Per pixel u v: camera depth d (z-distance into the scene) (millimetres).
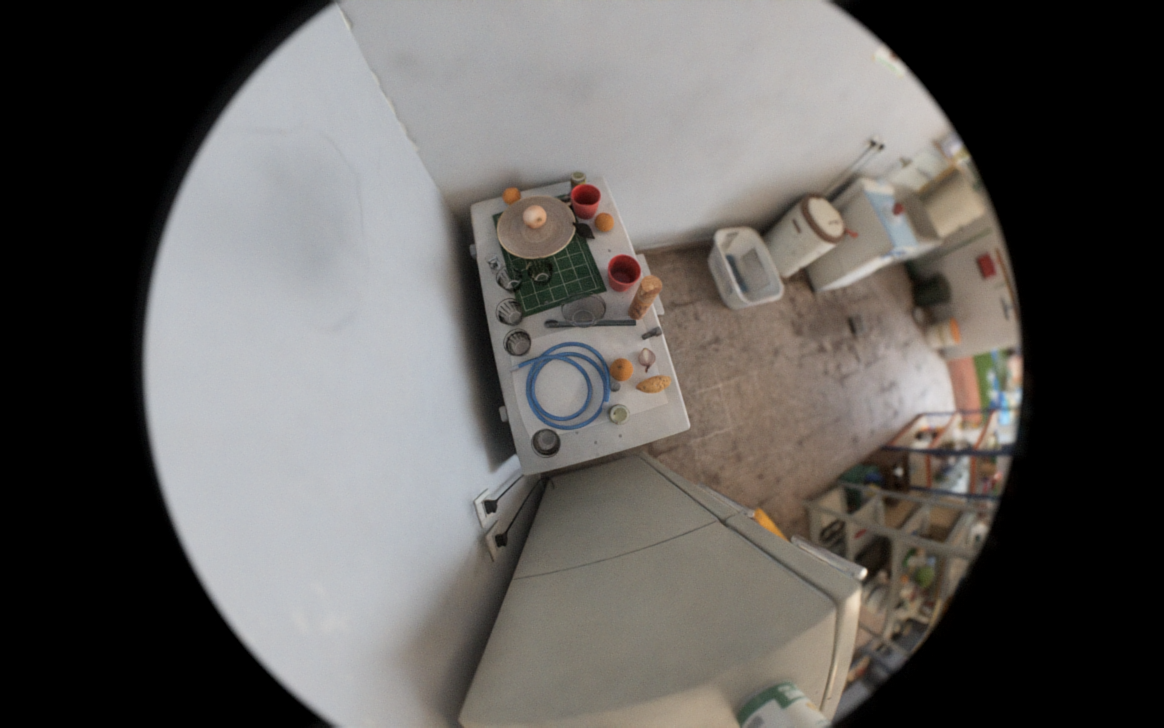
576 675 257
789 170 1156
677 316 1820
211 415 119
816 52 441
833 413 1739
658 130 862
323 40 187
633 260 846
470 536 552
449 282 878
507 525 805
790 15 330
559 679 253
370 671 159
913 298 1994
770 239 1692
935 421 1753
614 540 660
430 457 507
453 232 1022
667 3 375
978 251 1077
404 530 351
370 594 231
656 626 325
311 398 255
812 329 1849
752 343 1808
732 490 1632
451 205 994
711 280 1878
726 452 1675
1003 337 950
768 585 323
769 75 592
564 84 619
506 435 1134
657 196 1285
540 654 308
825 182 1266
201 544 69
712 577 400
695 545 524
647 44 510
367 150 422
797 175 1200
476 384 930
